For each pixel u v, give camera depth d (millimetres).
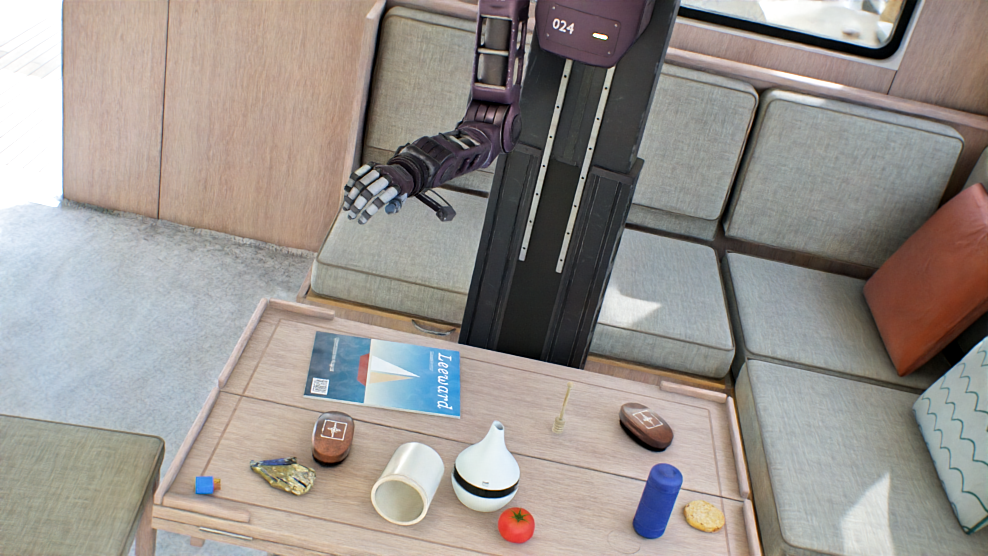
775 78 2890
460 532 1729
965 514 2104
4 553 1581
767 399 2385
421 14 2843
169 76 3192
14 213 3299
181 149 3302
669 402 2158
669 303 2666
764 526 2100
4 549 1587
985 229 2541
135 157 3329
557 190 2098
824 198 2930
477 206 2922
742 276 2876
